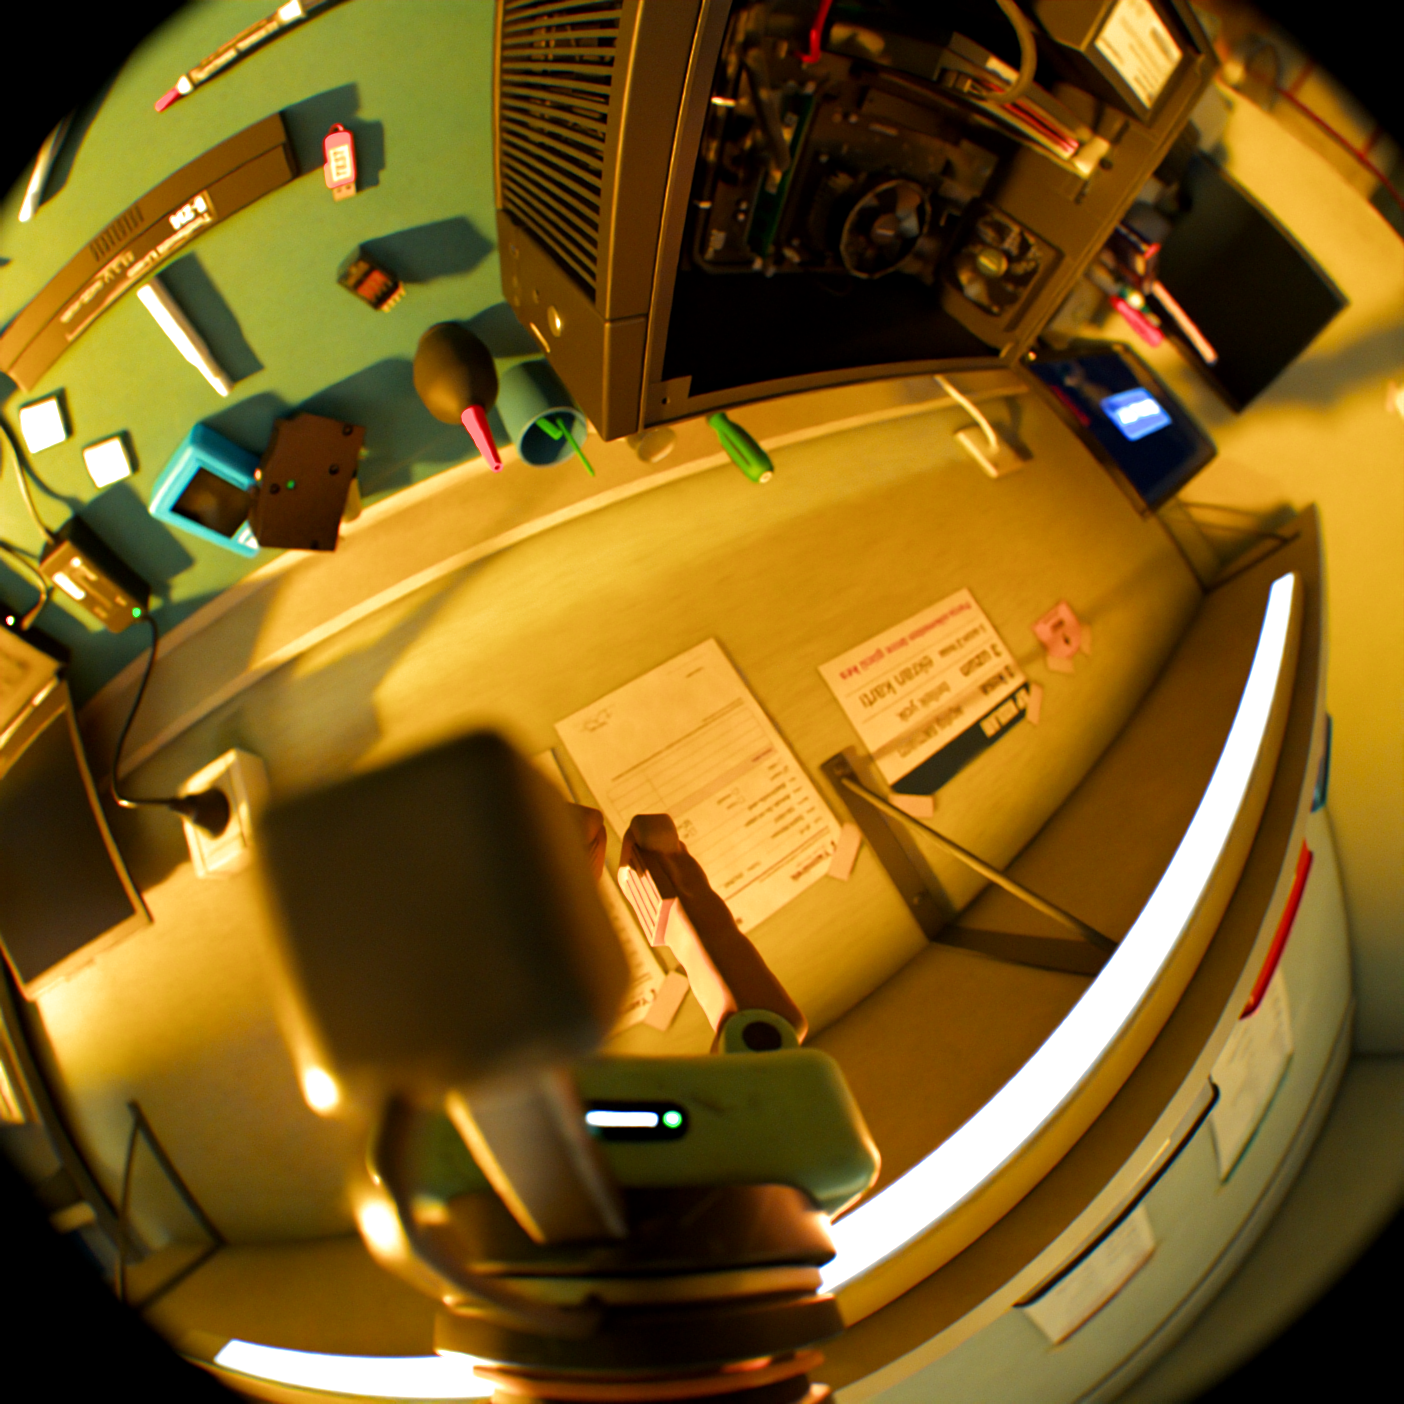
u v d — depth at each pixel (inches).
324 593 13.44
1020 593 19.80
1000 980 9.75
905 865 14.62
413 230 7.18
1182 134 7.60
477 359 9.48
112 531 6.73
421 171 5.92
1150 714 17.18
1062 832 14.60
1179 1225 8.80
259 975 9.67
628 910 12.94
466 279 9.26
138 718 10.27
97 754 9.20
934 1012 10.25
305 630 12.91
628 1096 2.53
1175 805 10.44
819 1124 2.50
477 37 3.42
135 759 10.01
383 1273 4.85
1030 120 5.39
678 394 8.76
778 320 11.59
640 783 14.25
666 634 16.07
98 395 4.07
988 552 20.25
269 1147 7.18
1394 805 14.38
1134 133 4.91
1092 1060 4.85
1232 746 8.74
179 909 9.41
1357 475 13.05
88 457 4.72
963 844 15.35
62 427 3.54
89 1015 5.76
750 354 10.66
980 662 17.94
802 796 14.95
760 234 10.64
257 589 12.93
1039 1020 7.51
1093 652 19.64
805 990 12.95
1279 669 9.17
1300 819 5.87
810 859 14.32
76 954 5.51
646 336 7.00
